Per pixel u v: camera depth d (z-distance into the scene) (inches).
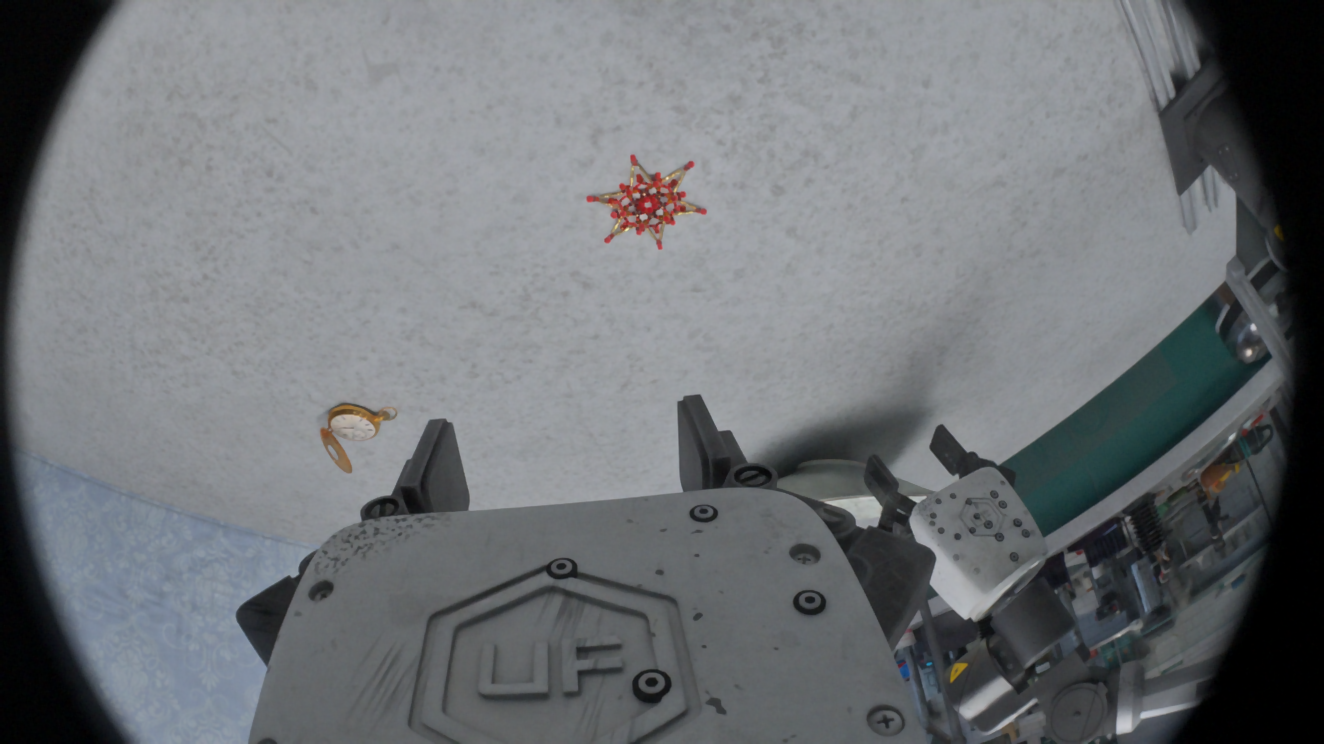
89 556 16.57
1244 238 38.11
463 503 6.69
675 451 23.01
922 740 2.18
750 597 3.18
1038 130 12.51
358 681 2.54
